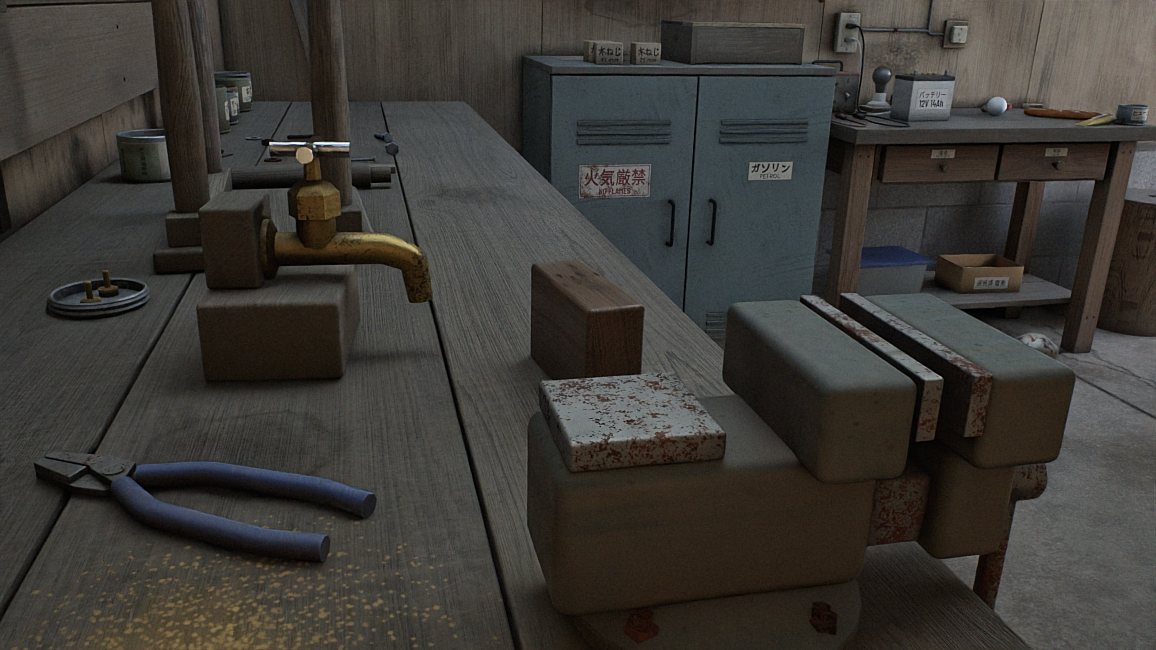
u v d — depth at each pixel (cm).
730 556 35.3
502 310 75.9
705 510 34.4
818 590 37.3
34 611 38.1
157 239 95.1
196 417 55.7
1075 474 223.7
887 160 264.1
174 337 68.4
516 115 282.9
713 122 250.2
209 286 61.3
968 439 34.8
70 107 112.5
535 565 41.9
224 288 61.6
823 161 261.0
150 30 158.8
